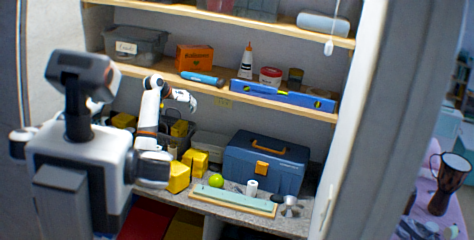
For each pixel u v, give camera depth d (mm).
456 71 5623
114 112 2210
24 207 1740
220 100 2031
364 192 816
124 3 1607
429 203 2366
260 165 1750
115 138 1083
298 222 1650
